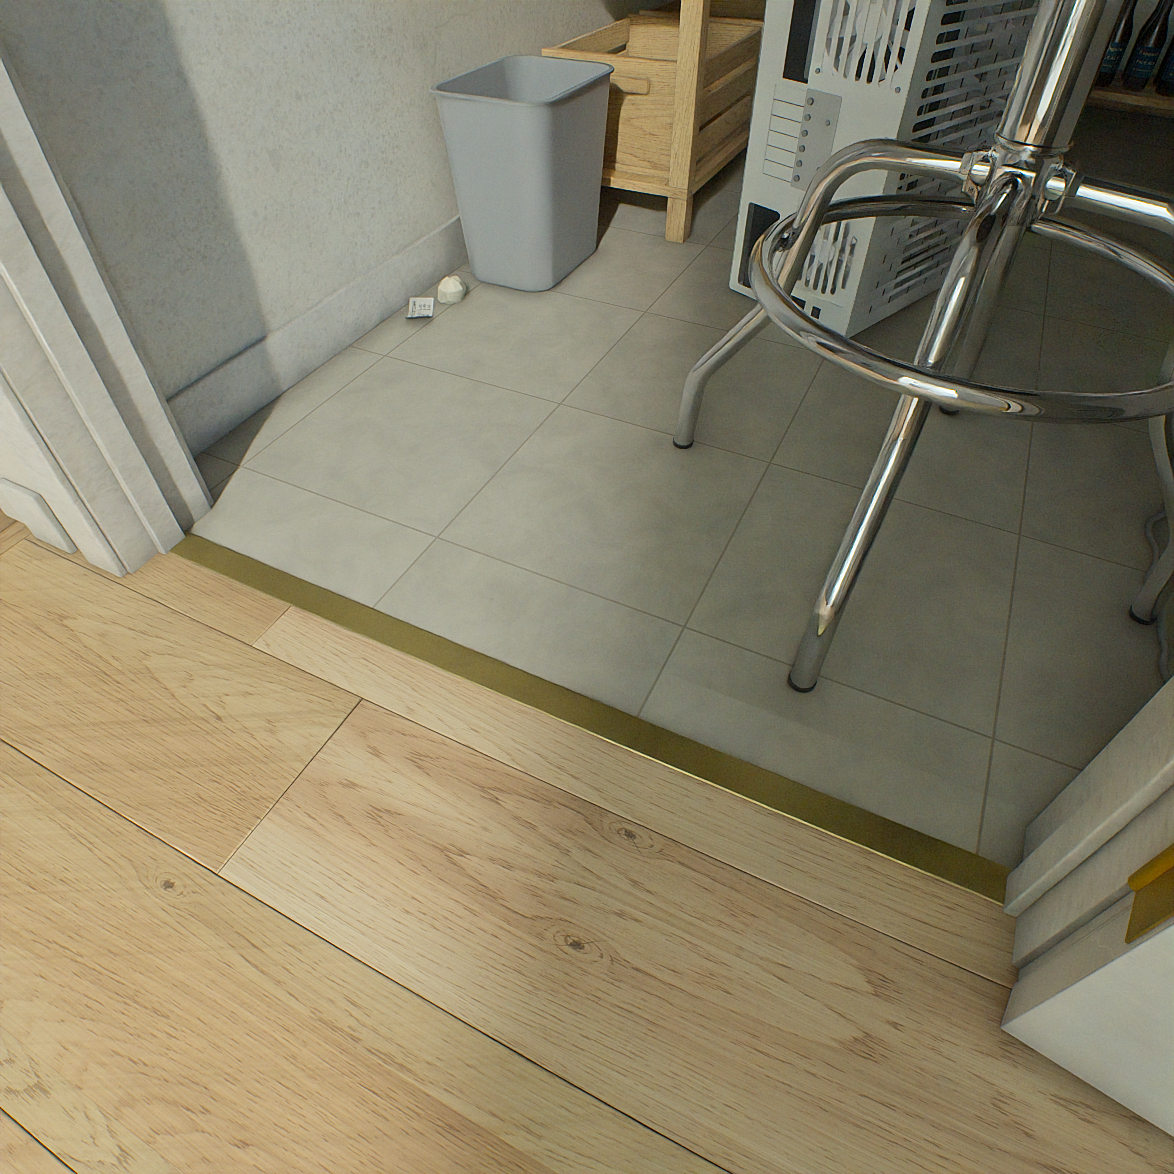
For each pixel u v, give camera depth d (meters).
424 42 1.091
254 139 0.891
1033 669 0.724
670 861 0.594
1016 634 0.754
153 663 0.728
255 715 0.687
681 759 0.653
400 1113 0.476
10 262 0.592
